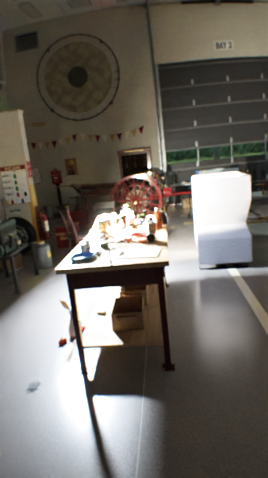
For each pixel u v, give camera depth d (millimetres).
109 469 1650
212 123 10393
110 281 2391
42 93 10662
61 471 1644
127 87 10414
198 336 2905
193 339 2866
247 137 10400
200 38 9890
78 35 10155
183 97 10289
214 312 3311
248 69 9927
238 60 9841
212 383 2281
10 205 6207
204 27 9795
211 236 4382
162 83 10245
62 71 10414
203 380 2325
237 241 4331
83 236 5507
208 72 10057
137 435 1893
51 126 10880
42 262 5383
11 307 3985
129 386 2350
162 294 2368
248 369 2380
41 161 11170
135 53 10160
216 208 4288
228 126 10374
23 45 10315
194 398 2155
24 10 8947
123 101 10520
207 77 10094
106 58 10218
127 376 2464
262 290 3699
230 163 10621
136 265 2281
